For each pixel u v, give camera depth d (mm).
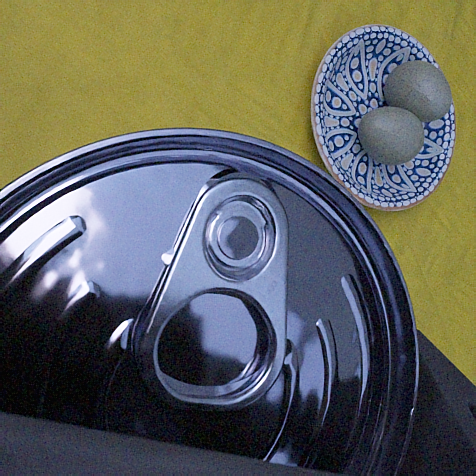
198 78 387
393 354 74
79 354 52
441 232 517
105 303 54
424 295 507
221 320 61
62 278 51
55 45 337
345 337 70
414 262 499
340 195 64
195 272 56
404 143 412
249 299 60
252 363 63
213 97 393
